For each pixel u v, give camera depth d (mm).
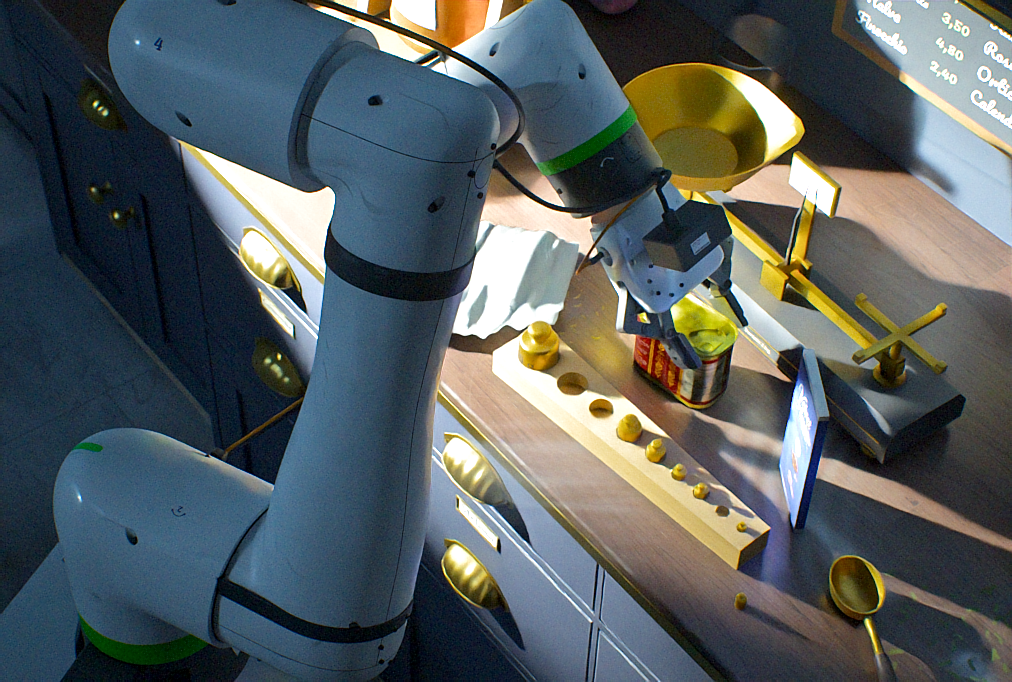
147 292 2861
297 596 1454
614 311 1970
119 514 1515
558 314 1966
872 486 1823
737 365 1924
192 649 1630
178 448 1561
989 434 1870
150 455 1543
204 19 1327
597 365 1919
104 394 3055
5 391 3055
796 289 1902
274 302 2258
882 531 1787
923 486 1825
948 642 1706
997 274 2019
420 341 1361
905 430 1807
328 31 1318
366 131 1290
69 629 1726
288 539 1441
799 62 2190
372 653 1487
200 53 1321
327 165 1314
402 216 1302
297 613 1460
